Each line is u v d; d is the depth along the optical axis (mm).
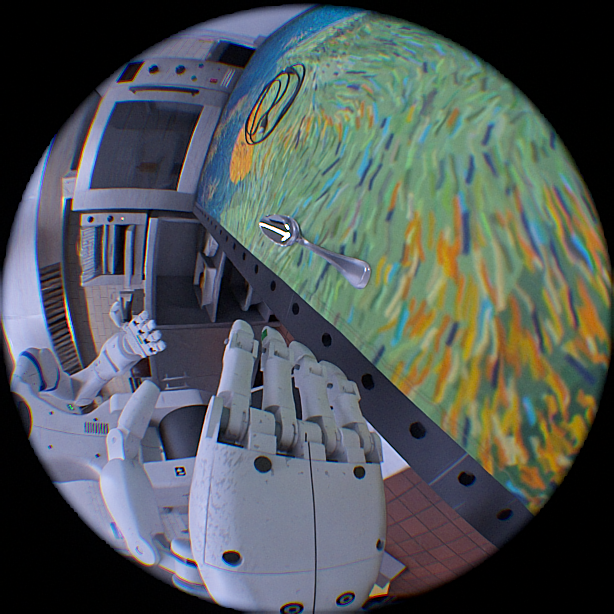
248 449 66
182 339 1218
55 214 719
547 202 56
